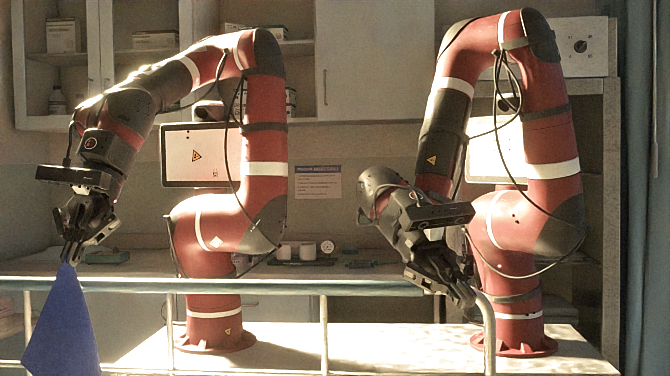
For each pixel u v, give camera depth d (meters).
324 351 1.230
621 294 2.333
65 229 1.116
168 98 1.414
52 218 3.083
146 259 2.675
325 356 1.231
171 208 2.996
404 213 1.004
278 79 1.465
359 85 2.497
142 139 1.183
